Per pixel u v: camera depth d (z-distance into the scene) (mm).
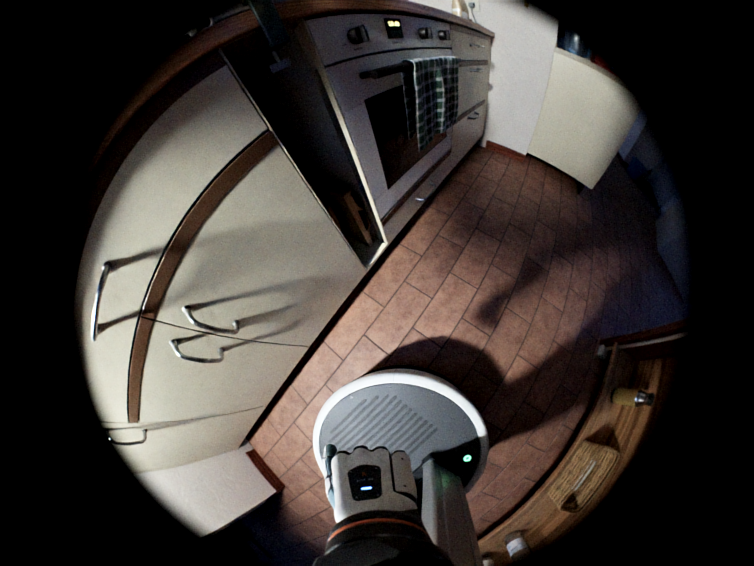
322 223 409
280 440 610
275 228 312
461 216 857
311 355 755
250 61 140
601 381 373
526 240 730
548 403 447
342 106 250
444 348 655
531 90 449
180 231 157
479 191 897
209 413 318
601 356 403
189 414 246
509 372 554
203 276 223
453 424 346
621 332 399
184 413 230
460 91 468
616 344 331
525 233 744
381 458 117
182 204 144
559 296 595
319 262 475
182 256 175
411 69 228
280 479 509
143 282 122
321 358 741
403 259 835
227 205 209
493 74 510
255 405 522
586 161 524
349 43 146
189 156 117
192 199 154
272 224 302
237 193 213
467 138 794
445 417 358
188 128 92
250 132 169
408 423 370
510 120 727
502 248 747
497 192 871
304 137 398
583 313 527
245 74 199
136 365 112
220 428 376
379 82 256
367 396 419
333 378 698
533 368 529
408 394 402
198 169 139
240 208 231
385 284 808
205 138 121
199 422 283
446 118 427
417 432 356
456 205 890
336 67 177
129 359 99
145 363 134
